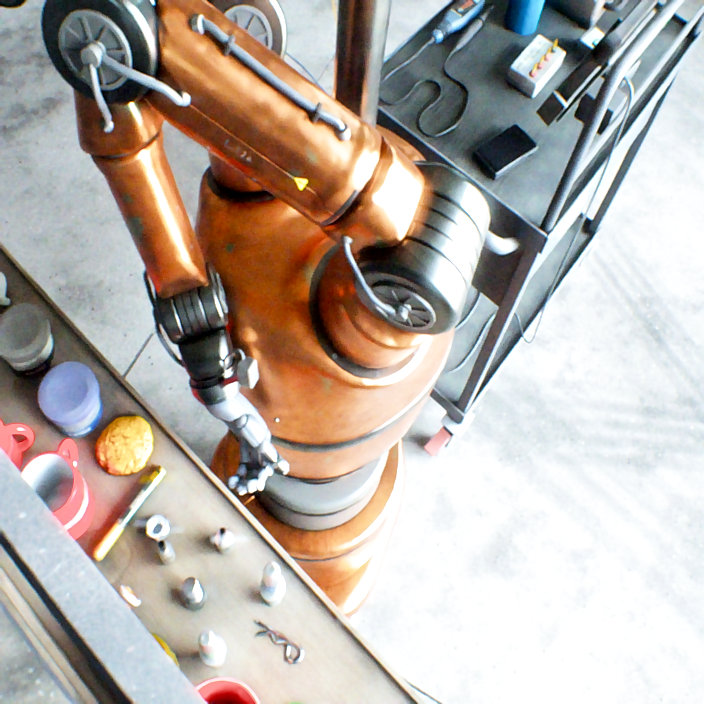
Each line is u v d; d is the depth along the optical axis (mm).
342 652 879
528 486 1927
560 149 1335
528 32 1486
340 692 857
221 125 528
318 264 777
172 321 720
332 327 733
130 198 602
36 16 2687
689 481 1969
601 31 1451
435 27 1439
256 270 784
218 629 881
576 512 1902
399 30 2786
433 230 581
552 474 1949
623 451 1998
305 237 809
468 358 1883
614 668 1717
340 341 735
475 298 1976
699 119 2695
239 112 517
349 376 764
